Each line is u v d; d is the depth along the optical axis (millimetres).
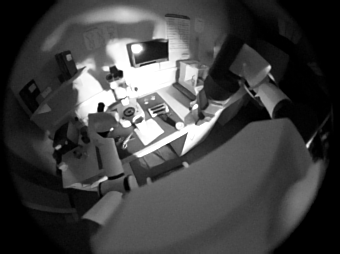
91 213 83
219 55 119
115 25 368
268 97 169
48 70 238
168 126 720
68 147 526
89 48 392
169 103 879
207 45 878
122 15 325
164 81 1029
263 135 60
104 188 203
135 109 755
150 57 667
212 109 244
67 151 537
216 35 785
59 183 474
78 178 437
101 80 644
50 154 456
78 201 800
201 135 1121
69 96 523
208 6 411
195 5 399
